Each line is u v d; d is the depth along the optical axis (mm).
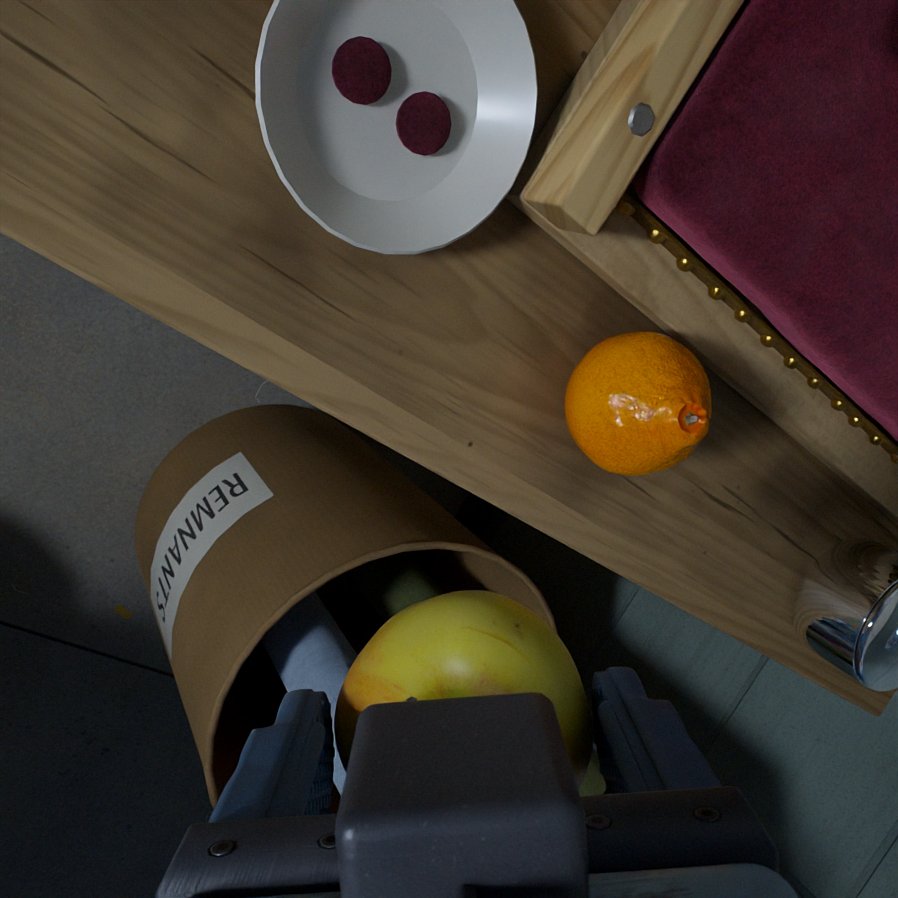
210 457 1111
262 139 358
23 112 318
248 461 1060
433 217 387
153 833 1398
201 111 345
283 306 385
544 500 488
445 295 418
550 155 394
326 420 1230
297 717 213
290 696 225
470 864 110
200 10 333
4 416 1096
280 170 343
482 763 121
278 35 331
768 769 901
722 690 977
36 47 313
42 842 1315
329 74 357
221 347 379
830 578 592
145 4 324
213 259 365
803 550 605
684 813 144
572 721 218
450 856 110
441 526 903
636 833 139
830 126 401
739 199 396
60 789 1300
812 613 597
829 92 395
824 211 417
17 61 312
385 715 137
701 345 478
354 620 1337
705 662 1008
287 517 914
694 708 993
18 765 1257
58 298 1078
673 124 389
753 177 394
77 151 330
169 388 1175
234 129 352
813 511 596
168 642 989
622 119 373
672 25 369
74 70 321
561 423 476
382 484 991
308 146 361
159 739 1346
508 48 374
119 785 1342
